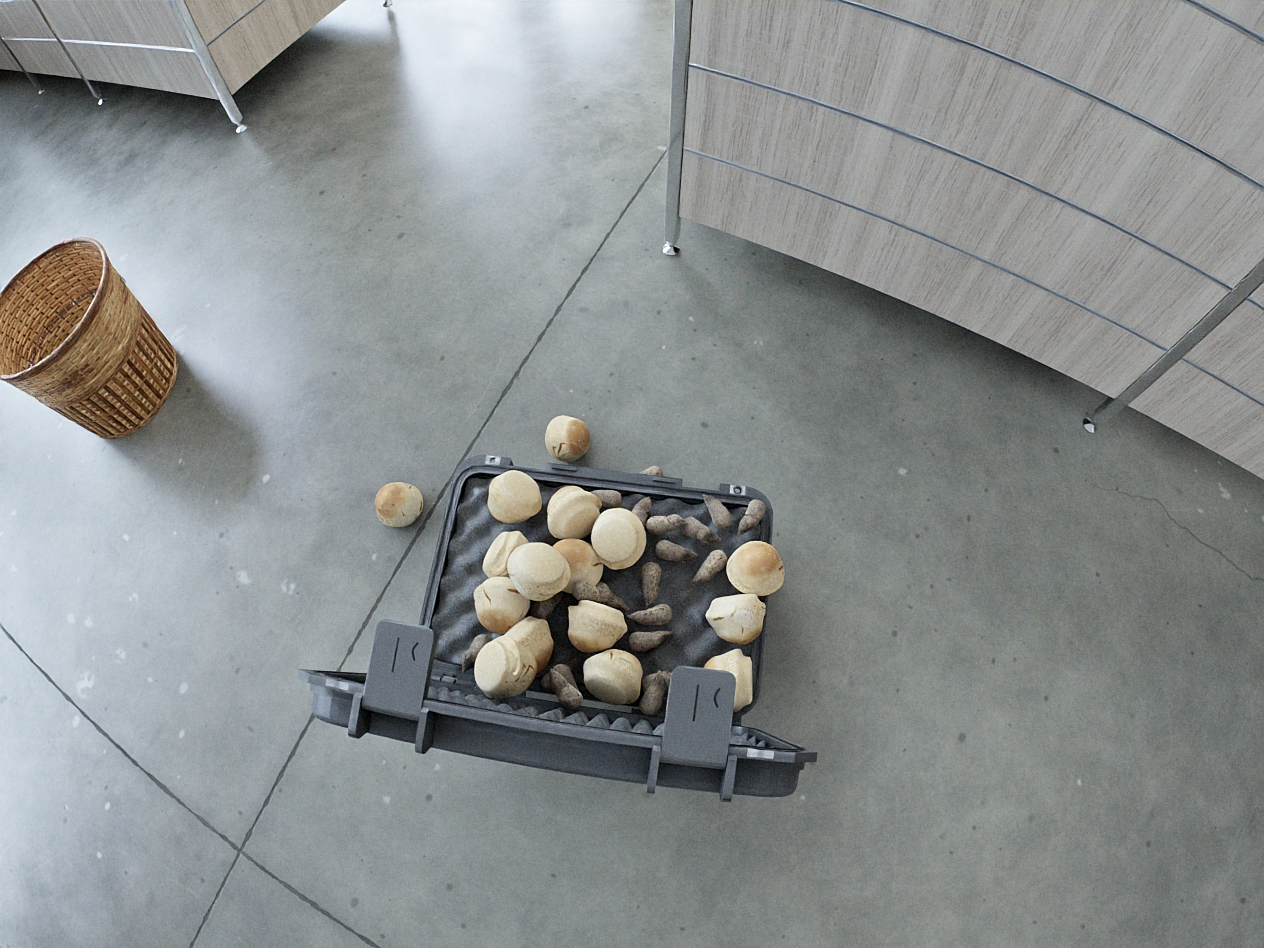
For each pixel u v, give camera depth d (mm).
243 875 798
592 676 777
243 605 971
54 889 767
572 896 794
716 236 1247
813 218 994
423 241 1267
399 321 1186
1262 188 553
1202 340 770
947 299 993
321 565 997
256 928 766
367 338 1173
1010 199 782
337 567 995
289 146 1432
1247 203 579
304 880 799
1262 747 795
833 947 748
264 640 947
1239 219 602
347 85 1527
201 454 1086
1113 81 573
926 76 700
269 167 1403
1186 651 878
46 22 1335
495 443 1075
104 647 941
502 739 528
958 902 759
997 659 901
